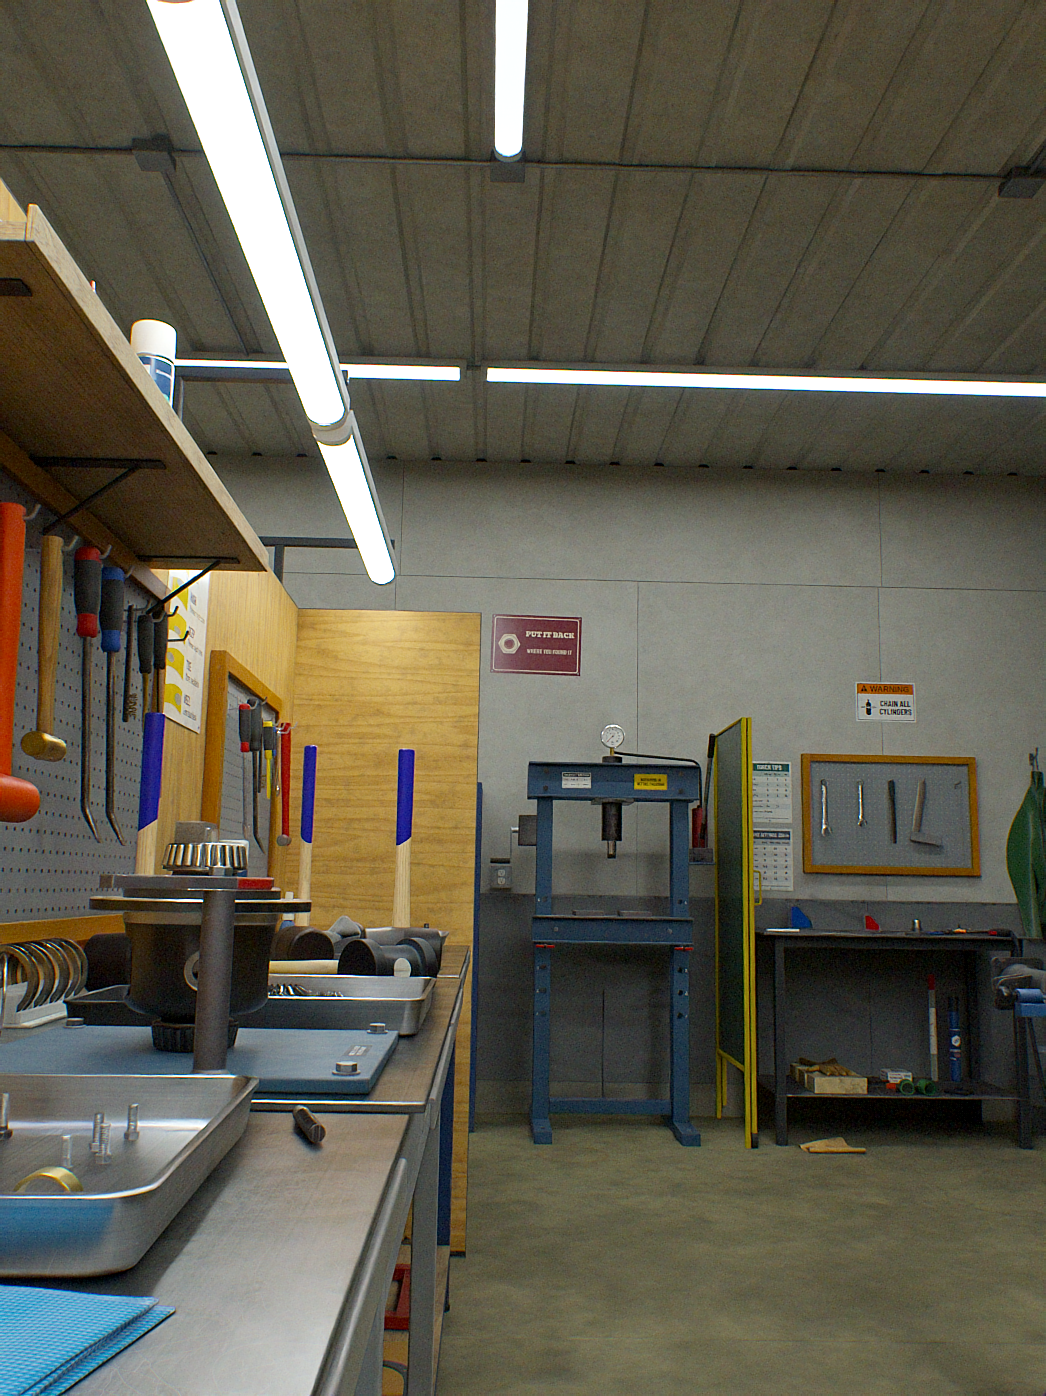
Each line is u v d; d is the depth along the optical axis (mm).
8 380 1314
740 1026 5139
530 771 5428
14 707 1467
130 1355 403
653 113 3322
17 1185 565
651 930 5327
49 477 1534
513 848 5778
